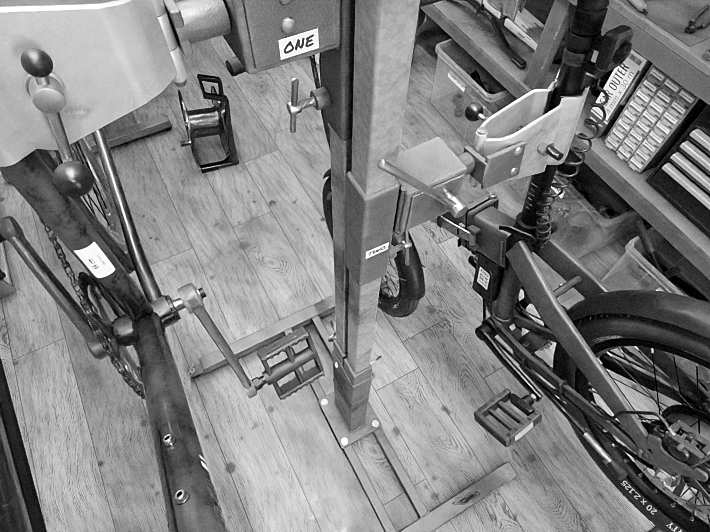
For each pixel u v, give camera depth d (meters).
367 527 1.519
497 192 2.246
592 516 1.547
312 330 1.865
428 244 2.086
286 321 1.812
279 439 1.652
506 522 1.533
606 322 0.758
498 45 2.098
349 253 0.700
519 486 1.589
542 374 0.934
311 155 2.346
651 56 1.432
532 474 1.609
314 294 1.948
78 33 0.319
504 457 1.636
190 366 1.781
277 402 1.718
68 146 0.355
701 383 0.788
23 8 0.296
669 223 1.622
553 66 2.030
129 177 2.251
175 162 2.305
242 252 2.046
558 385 0.880
